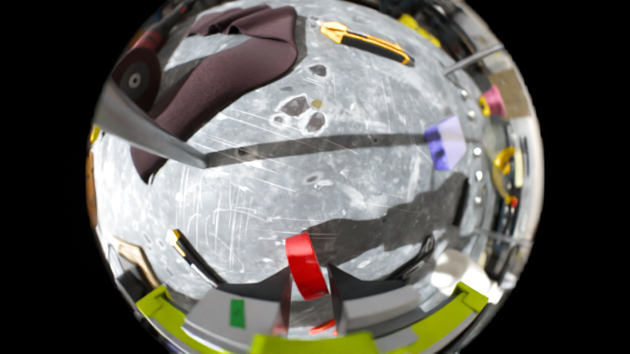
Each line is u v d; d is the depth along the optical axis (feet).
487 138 0.839
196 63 0.345
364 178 0.476
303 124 0.436
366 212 0.480
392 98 0.501
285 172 0.428
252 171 0.410
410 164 0.517
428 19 4.750
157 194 0.332
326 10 0.444
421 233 0.545
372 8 3.562
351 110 0.465
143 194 0.309
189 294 0.340
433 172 0.551
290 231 0.433
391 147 0.497
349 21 0.468
